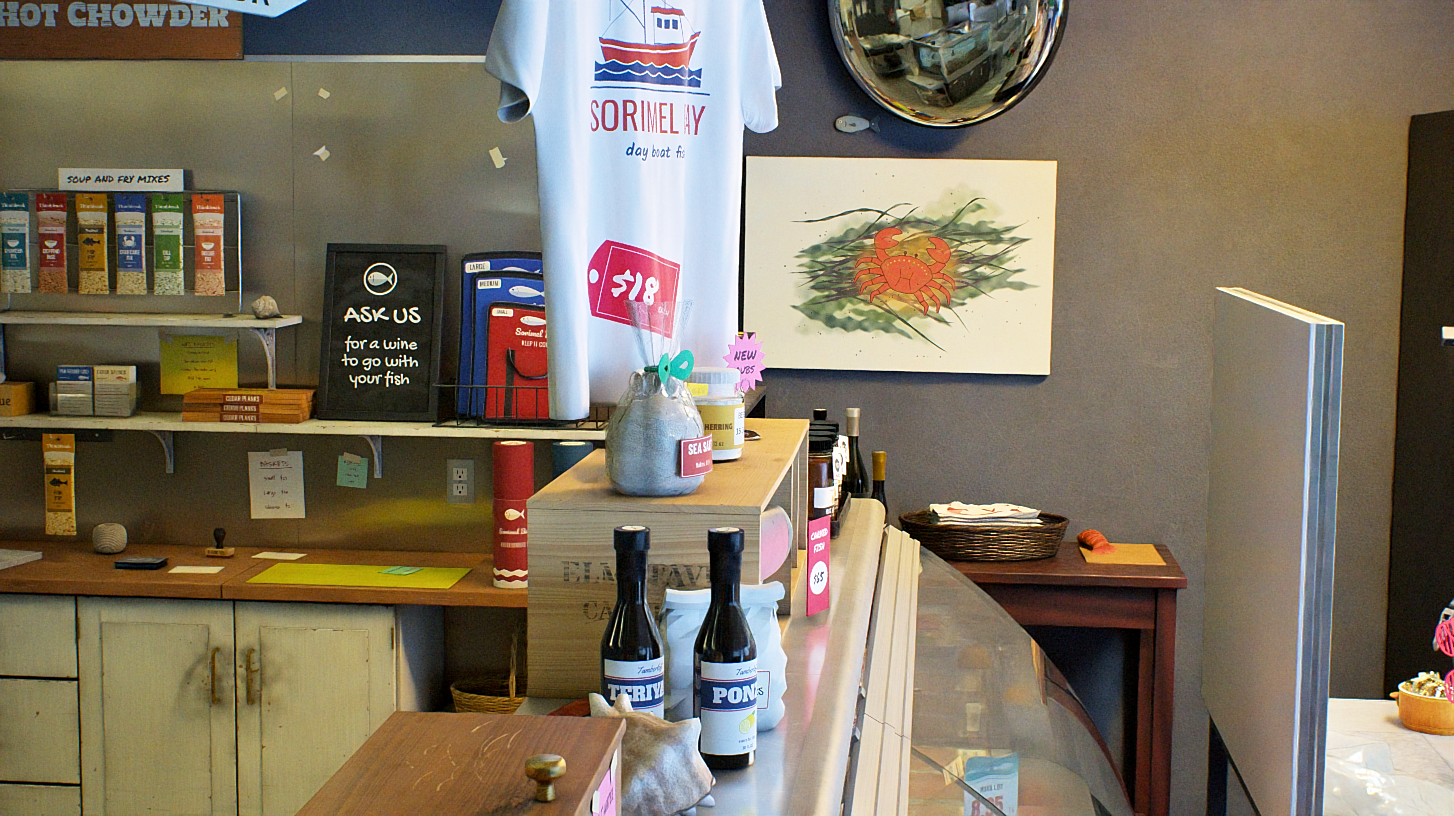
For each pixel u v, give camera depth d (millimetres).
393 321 4996
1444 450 4357
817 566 2454
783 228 4895
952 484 4956
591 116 2507
